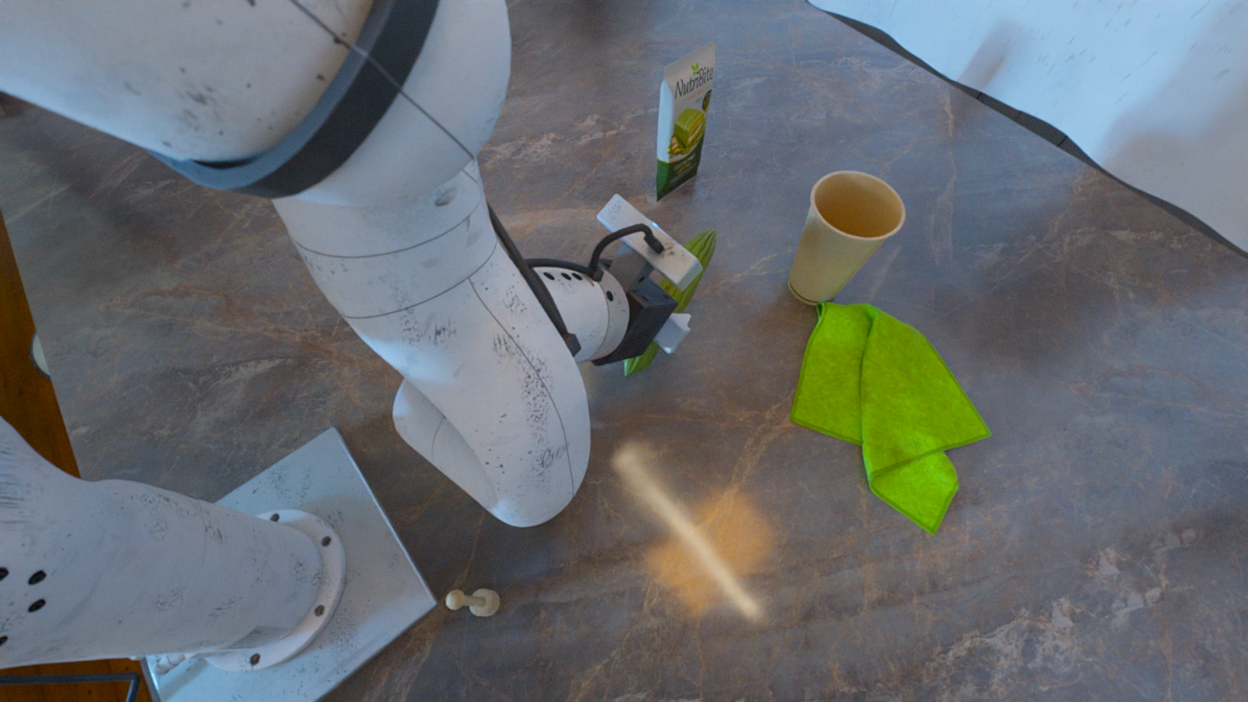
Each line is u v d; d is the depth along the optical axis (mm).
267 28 97
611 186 696
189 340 574
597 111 770
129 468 504
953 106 787
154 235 647
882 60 841
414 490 498
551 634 441
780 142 742
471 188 222
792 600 456
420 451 339
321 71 106
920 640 441
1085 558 474
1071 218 679
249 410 535
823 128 758
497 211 672
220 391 545
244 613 355
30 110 762
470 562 468
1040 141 752
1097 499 501
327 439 509
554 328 282
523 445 262
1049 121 771
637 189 694
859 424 533
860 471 512
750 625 446
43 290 605
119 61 90
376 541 463
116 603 260
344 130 109
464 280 235
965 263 640
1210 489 506
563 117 763
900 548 478
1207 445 529
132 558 264
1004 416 542
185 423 527
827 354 573
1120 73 674
